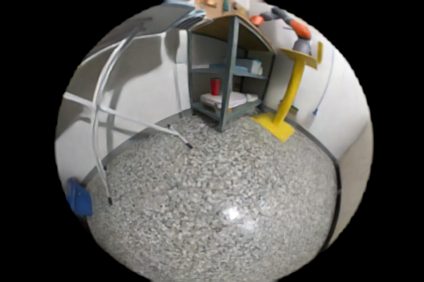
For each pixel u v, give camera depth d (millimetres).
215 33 303
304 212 259
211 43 439
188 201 376
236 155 587
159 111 642
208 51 505
